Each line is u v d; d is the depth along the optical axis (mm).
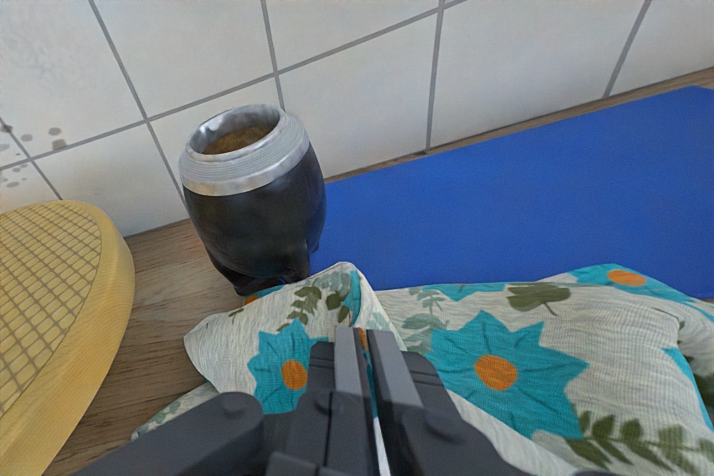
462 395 142
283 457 54
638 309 126
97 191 318
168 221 341
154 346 239
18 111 273
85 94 266
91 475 60
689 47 268
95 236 190
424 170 281
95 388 144
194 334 192
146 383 221
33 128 281
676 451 104
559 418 122
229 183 164
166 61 254
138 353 239
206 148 214
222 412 71
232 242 183
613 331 124
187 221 340
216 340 178
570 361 126
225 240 185
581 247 200
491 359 144
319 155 302
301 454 60
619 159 236
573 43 261
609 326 125
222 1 234
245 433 66
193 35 244
